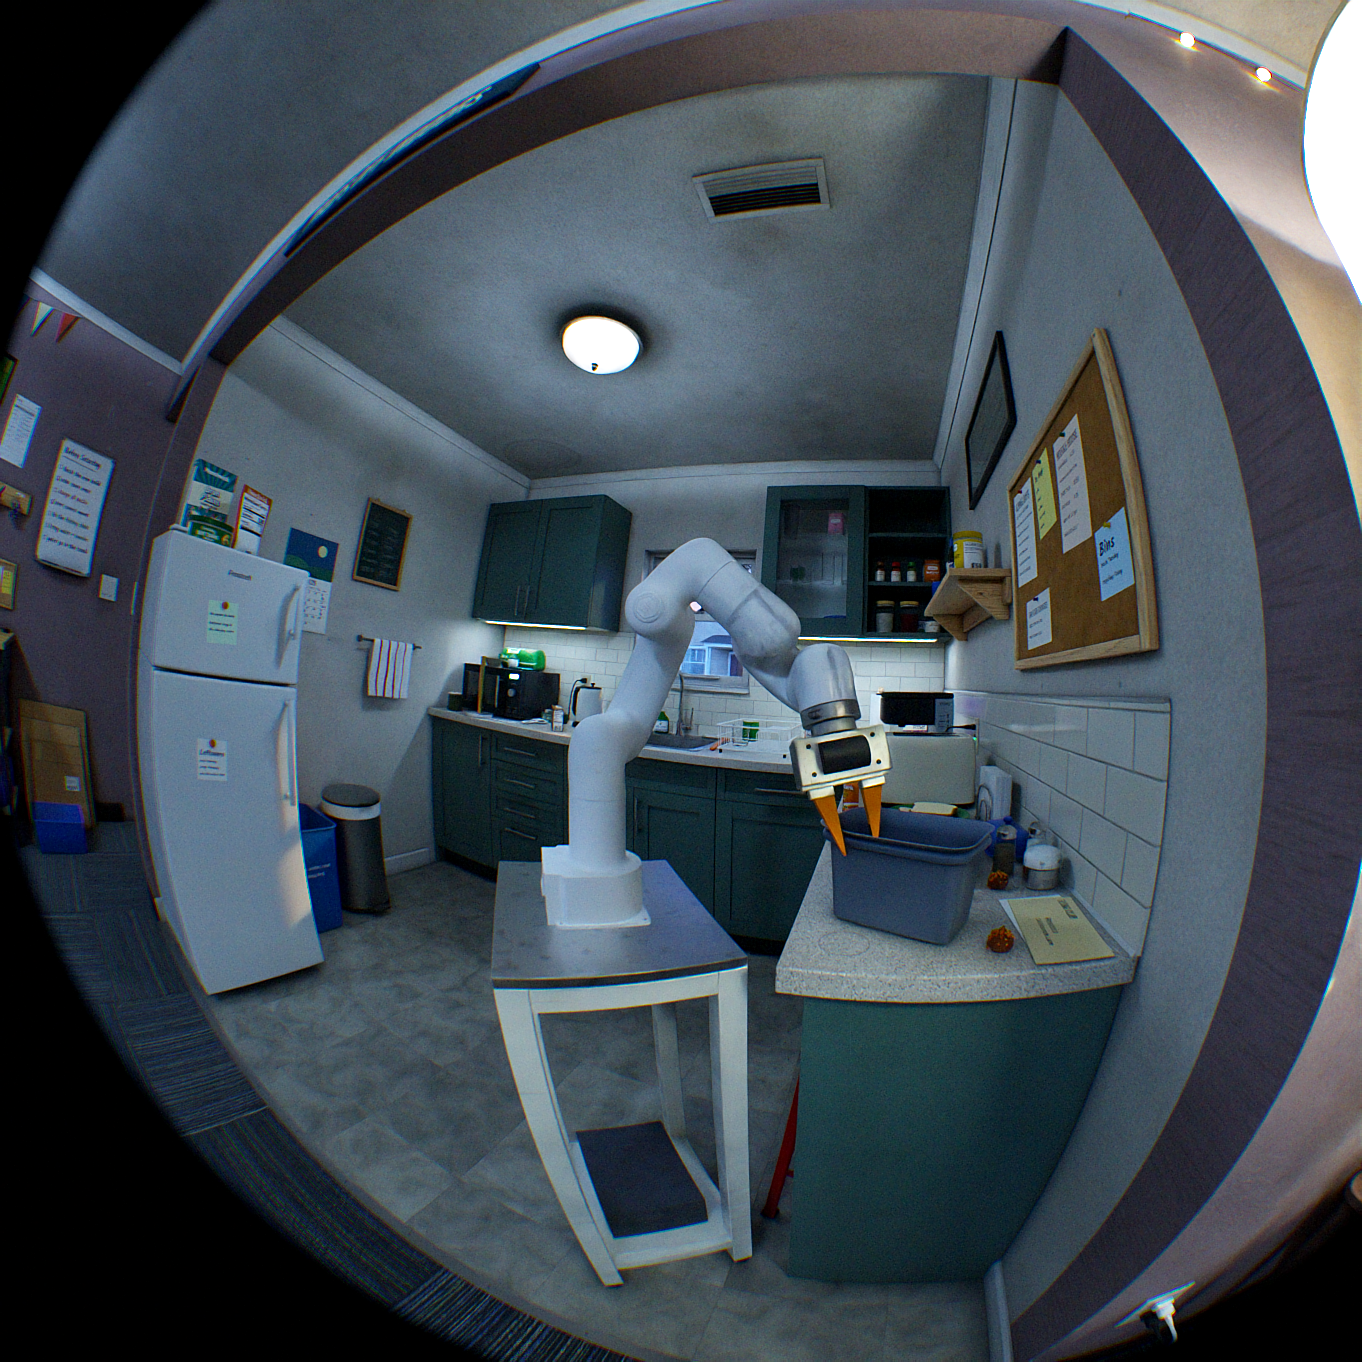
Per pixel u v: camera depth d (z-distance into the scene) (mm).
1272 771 256
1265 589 288
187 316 712
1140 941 378
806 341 1679
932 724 1587
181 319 699
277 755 868
